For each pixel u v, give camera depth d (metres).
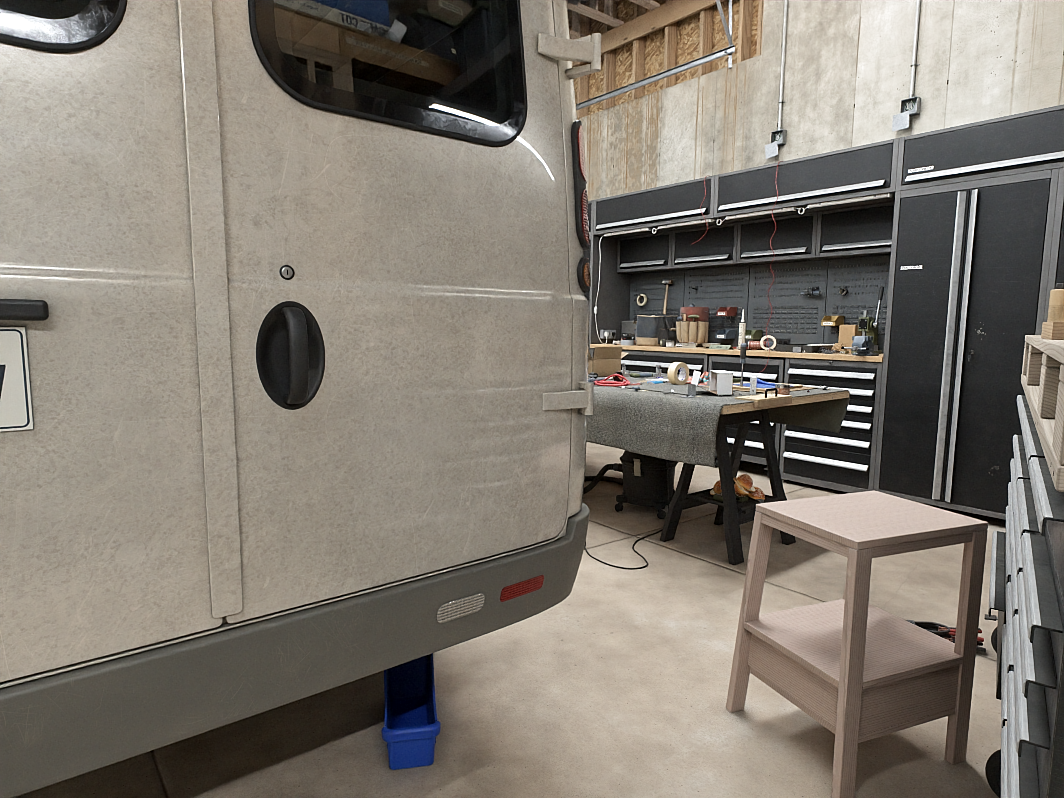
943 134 3.828
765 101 5.336
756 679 2.124
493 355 1.477
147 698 1.081
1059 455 0.758
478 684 2.080
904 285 4.048
